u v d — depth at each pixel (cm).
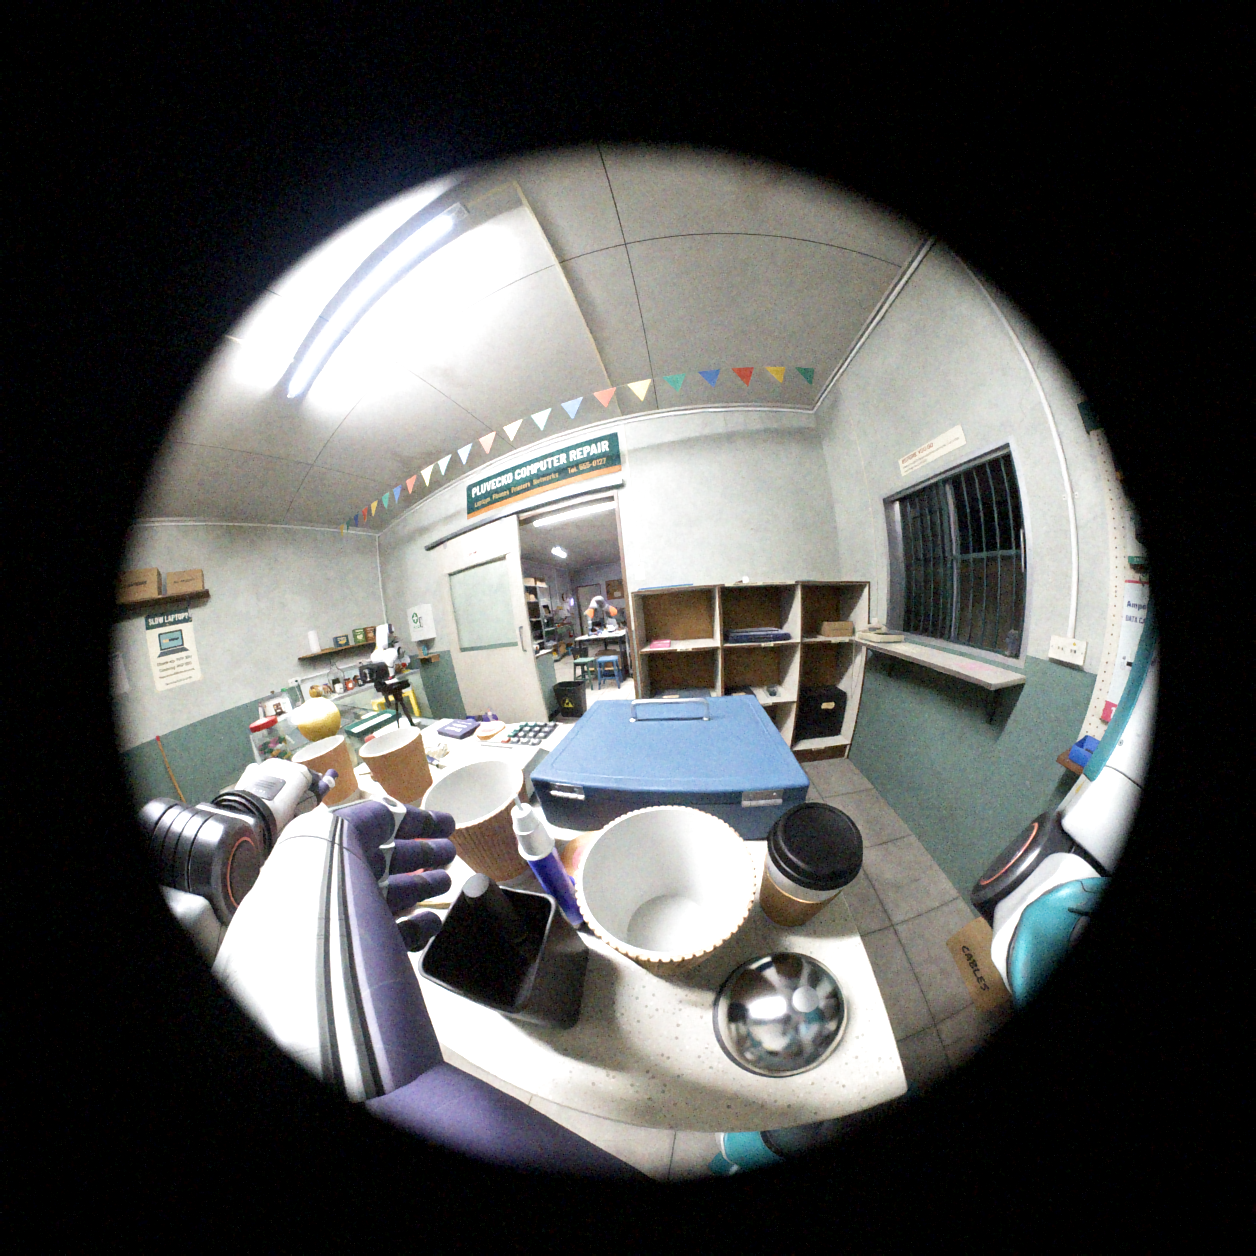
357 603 193.0
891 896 48.6
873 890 54.9
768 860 12.6
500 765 23.5
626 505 159.9
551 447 156.3
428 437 109.9
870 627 102.0
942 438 37.6
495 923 7.6
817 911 9.9
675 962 6.4
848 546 126.8
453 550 188.4
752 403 120.2
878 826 82.3
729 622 166.0
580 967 10.3
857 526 112.7
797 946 10.2
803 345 62.1
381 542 210.8
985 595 42.9
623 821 15.4
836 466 113.9
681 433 138.7
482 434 128.5
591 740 32.5
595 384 105.1
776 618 158.8
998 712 37.6
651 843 16.3
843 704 142.0
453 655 215.3
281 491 67.9
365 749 25.2
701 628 170.8
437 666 230.2
